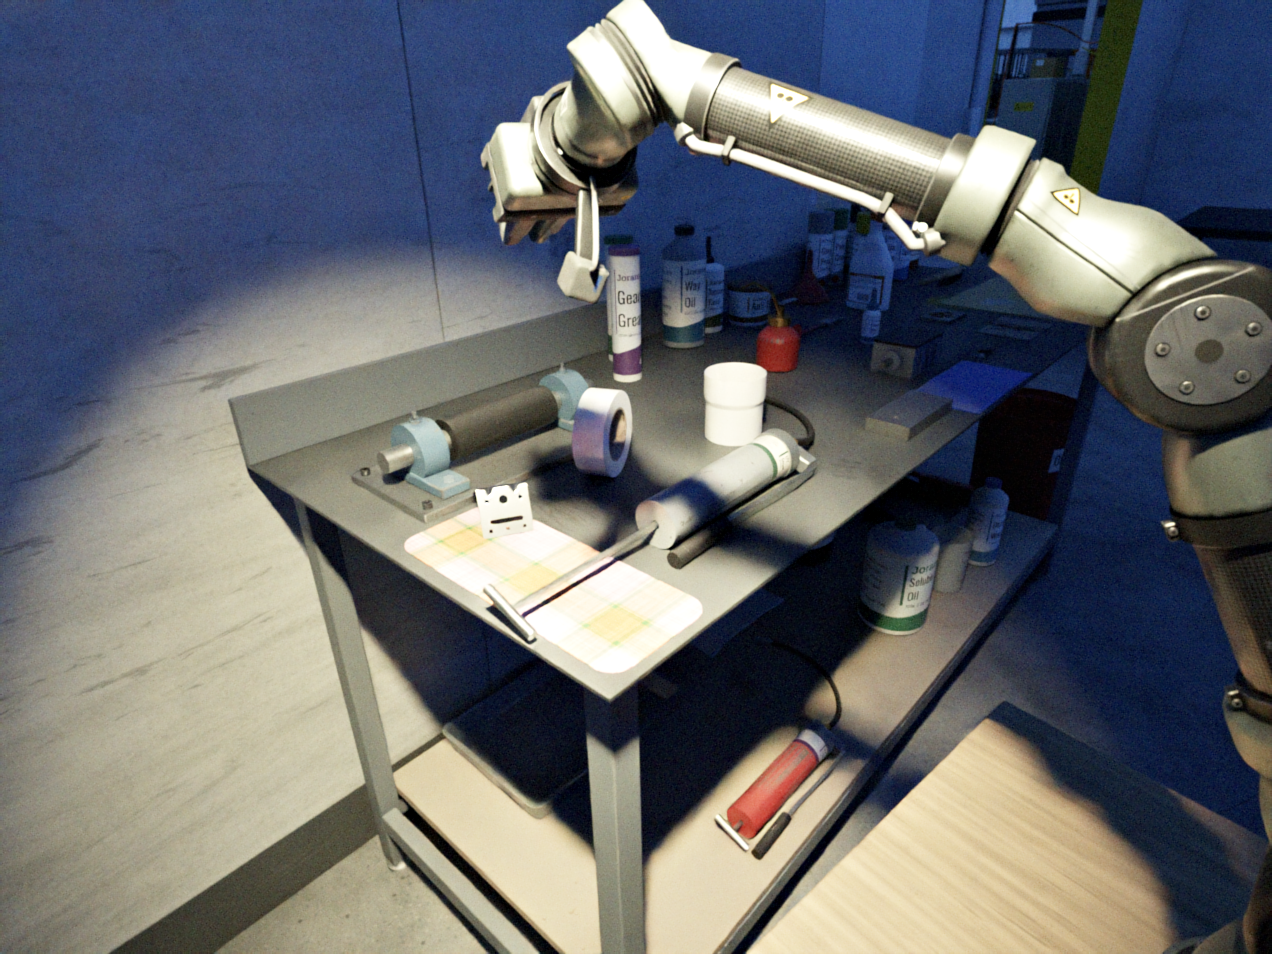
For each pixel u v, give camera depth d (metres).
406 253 1.229
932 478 2.384
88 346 0.946
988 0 2.499
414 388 1.263
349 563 1.318
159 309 0.992
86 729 1.075
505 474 1.024
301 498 1.000
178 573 1.107
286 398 1.108
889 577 1.722
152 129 0.931
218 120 0.980
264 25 0.987
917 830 0.682
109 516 1.018
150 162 0.939
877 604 1.770
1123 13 3.859
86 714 1.069
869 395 1.302
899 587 1.721
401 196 1.195
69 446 0.962
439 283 1.290
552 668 1.670
